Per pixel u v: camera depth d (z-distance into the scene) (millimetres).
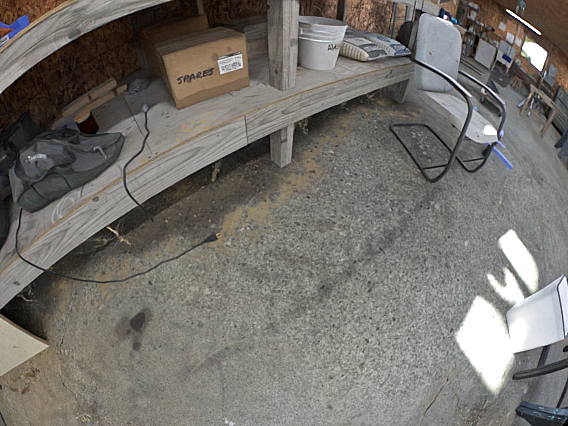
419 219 1028
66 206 574
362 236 995
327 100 1008
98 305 820
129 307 828
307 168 1238
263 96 845
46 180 489
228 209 1102
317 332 773
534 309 451
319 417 575
